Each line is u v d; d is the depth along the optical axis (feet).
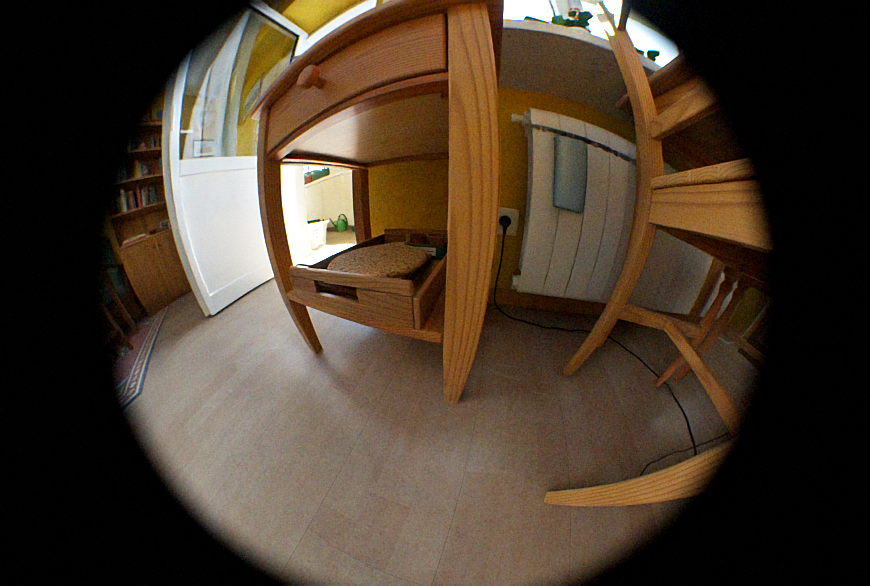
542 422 0.715
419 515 0.292
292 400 0.766
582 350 0.874
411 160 1.306
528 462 0.502
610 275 1.139
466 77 0.229
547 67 0.429
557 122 0.736
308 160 0.775
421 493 0.407
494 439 0.682
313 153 0.761
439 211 1.772
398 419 0.823
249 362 0.903
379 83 0.283
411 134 0.788
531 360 1.213
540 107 0.900
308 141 0.568
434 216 1.811
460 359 0.681
